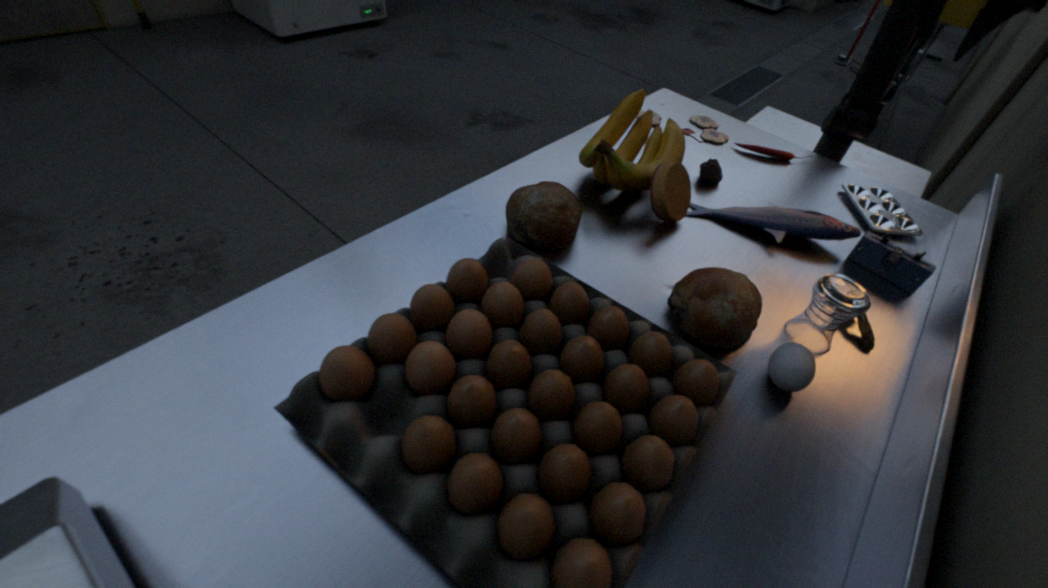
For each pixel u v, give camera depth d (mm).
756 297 506
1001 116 1284
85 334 1384
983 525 343
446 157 2280
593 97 2966
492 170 2252
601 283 565
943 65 4434
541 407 392
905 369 530
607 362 442
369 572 332
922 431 405
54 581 225
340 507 359
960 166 1381
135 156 1987
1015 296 527
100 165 1919
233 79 2549
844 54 4281
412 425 352
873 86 879
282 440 389
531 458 376
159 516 340
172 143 2082
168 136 2115
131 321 1434
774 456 435
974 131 1389
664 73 3402
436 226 600
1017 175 808
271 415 402
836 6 5586
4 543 258
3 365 1288
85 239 1636
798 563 372
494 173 700
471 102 2711
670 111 928
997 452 382
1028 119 985
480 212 631
